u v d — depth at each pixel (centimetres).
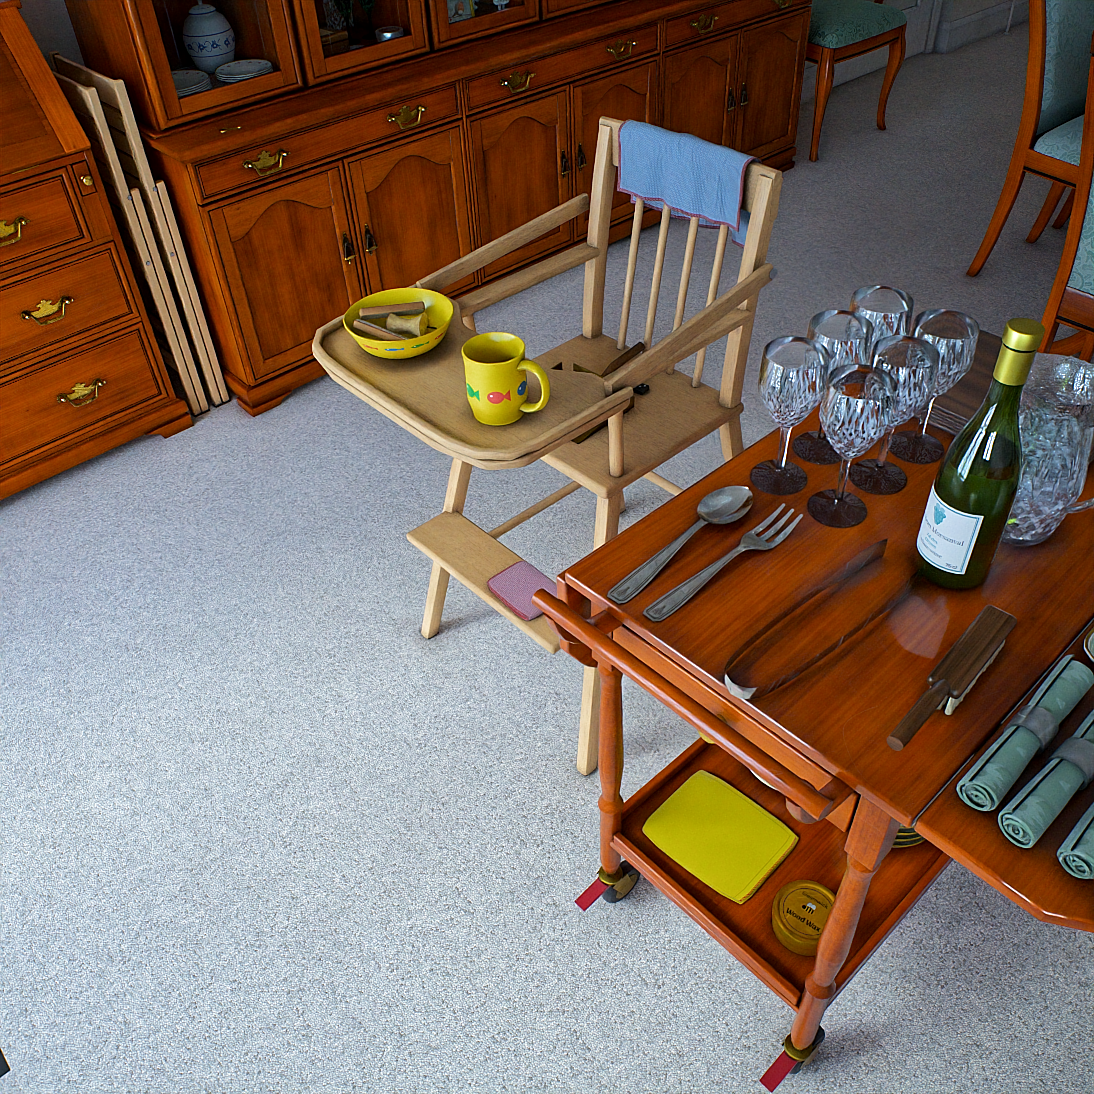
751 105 347.1
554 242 311.8
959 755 87.5
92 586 217.7
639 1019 142.6
